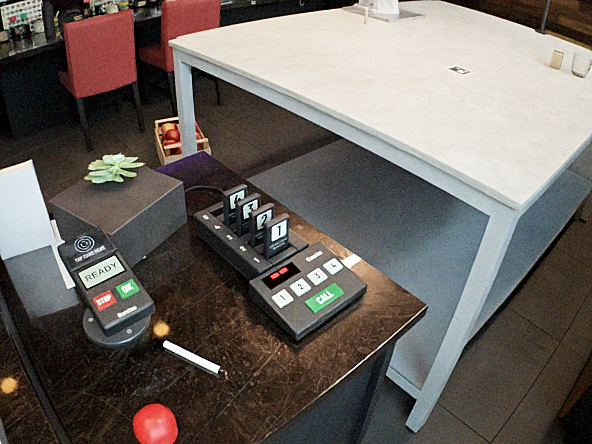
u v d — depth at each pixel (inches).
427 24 74.69
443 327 56.00
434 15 82.28
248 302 31.32
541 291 73.80
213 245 34.89
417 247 68.39
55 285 31.55
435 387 46.67
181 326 29.36
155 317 29.84
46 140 113.06
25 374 19.33
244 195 34.46
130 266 33.26
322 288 30.98
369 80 48.73
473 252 67.73
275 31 64.40
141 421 21.07
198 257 34.74
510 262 66.01
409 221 73.48
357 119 40.38
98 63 97.65
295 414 24.61
